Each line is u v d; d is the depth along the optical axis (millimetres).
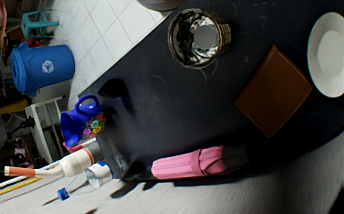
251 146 194
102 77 526
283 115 160
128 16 1524
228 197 205
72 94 2624
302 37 134
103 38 1849
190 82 309
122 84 464
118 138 515
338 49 73
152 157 415
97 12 1847
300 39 137
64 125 535
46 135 4094
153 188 404
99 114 502
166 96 359
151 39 366
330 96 85
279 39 168
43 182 1023
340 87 69
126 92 456
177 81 333
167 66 346
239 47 225
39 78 2132
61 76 2340
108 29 1763
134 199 391
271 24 174
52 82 2335
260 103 193
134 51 411
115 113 507
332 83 86
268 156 187
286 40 158
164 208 289
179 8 300
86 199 519
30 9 3191
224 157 219
